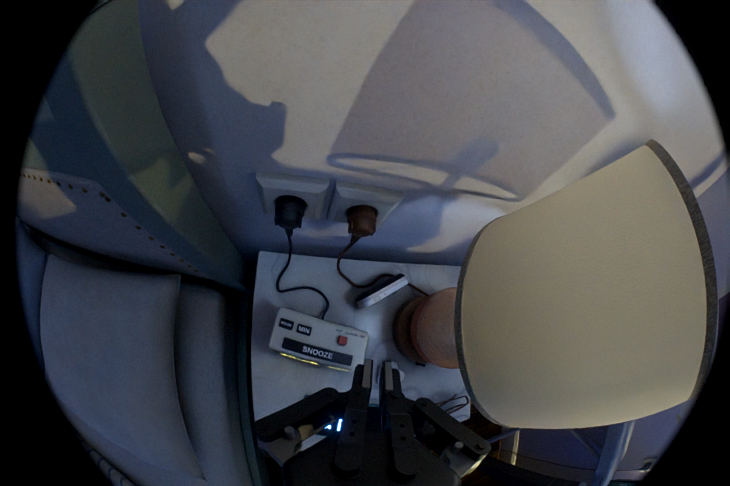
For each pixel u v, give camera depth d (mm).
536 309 99
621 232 62
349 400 110
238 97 131
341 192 245
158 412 155
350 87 139
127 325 182
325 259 400
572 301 80
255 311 324
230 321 422
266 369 293
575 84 105
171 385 211
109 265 276
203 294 368
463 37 98
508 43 94
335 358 278
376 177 241
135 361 168
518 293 114
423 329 288
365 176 239
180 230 158
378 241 416
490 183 249
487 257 155
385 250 463
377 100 150
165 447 124
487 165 218
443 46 106
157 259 259
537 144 179
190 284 369
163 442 128
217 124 150
